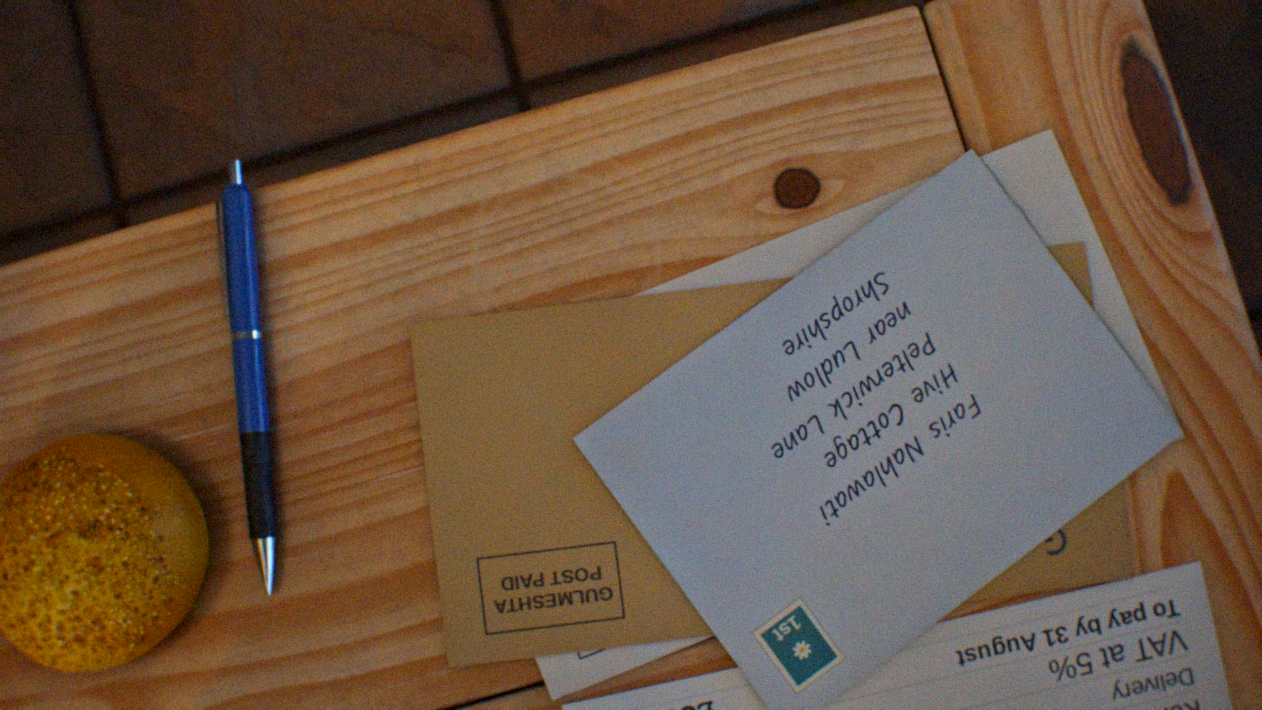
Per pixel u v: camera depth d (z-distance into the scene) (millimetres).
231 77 1414
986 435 614
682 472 612
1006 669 606
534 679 606
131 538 579
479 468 613
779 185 627
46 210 1400
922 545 609
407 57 1416
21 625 578
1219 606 609
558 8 1421
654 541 609
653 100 631
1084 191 627
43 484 582
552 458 613
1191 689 605
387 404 617
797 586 607
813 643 605
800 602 606
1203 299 623
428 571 610
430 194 627
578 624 606
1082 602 609
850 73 632
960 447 613
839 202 627
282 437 616
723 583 607
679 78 632
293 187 627
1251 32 1420
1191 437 616
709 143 629
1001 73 633
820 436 613
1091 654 606
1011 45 634
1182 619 608
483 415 615
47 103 1411
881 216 623
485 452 613
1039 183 626
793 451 613
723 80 632
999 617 608
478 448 613
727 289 621
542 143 629
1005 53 634
